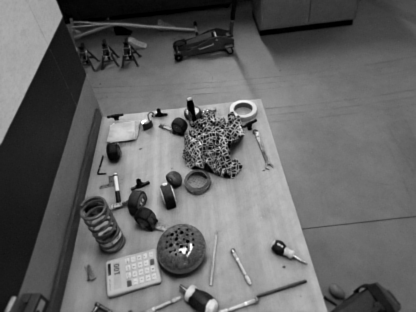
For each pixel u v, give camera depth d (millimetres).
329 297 1735
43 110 981
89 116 1355
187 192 1159
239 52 3407
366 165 2299
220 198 1132
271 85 2991
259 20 3493
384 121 2576
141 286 936
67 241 1010
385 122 2568
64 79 1155
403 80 2899
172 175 1158
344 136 2499
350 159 2345
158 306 900
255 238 1023
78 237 1072
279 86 2972
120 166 1266
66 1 3805
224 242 1022
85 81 1358
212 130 1308
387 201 2095
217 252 1001
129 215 1114
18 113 850
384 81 2909
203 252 953
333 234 1970
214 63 3304
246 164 1226
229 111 1437
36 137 923
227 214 1088
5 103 801
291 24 3508
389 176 2223
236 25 3800
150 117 1448
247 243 1014
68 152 1118
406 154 2340
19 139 841
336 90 2874
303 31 3594
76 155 1180
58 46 1139
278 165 1212
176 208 1118
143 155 1296
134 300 925
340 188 2185
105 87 3157
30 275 825
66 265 983
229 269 964
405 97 2747
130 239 1053
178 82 3129
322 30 3578
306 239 1960
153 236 1054
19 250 791
